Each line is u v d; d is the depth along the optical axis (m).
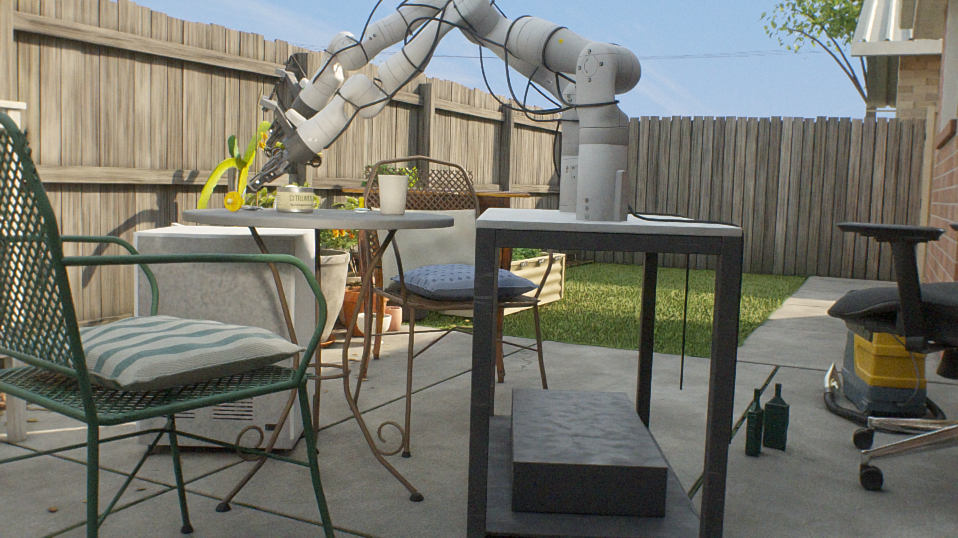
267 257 1.334
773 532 1.948
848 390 3.246
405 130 6.077
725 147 8.739
